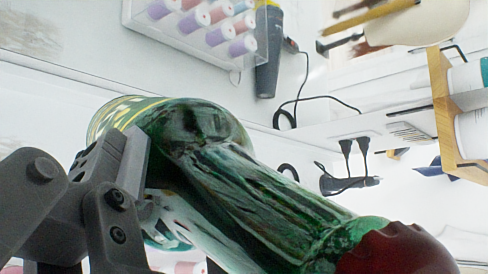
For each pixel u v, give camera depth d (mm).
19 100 502
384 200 1964
